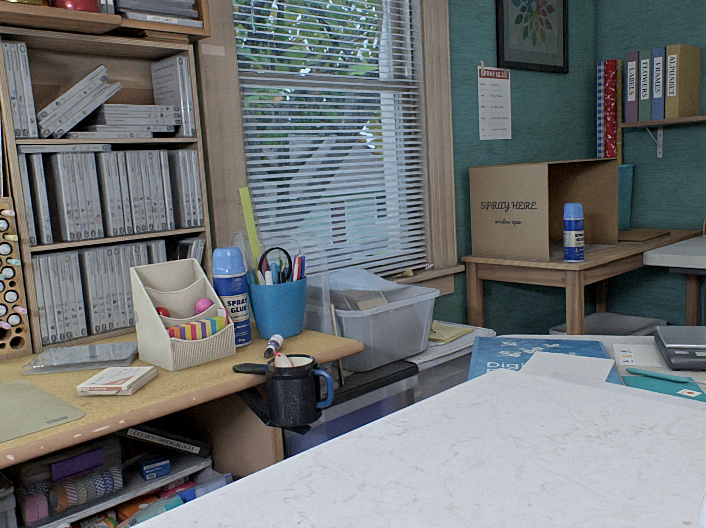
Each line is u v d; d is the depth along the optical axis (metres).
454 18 2.477
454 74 2.497
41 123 1.376
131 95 1.647
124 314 1.524
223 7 1.800
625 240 2.653
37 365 1.252
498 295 2.783
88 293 1.471
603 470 0.488
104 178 1.476
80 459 1.199
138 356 1.328
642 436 0.542
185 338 1.233
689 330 1.306
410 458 0.525
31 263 1.378
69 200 1.422
